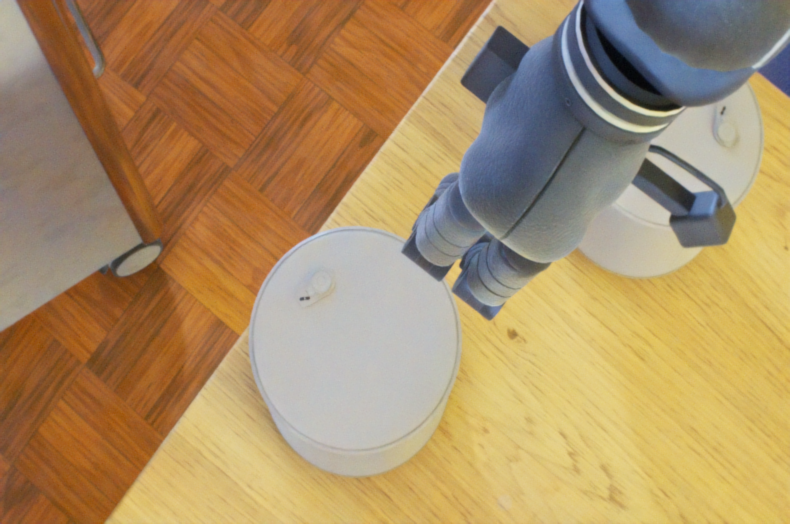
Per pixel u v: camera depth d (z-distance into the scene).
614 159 0.542
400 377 0.774
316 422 0.767
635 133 0.526
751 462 0.882
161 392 1.654
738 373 0.896
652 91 0.548
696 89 0.498
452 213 0.585
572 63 0.517
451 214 0.591
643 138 0.529
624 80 0.503
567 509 0.873
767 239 0.919
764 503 0.875
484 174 0.555
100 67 1.305
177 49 1.762
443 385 0.773
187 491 0.872
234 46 1.764
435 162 0.927
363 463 0.809
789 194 0.927
